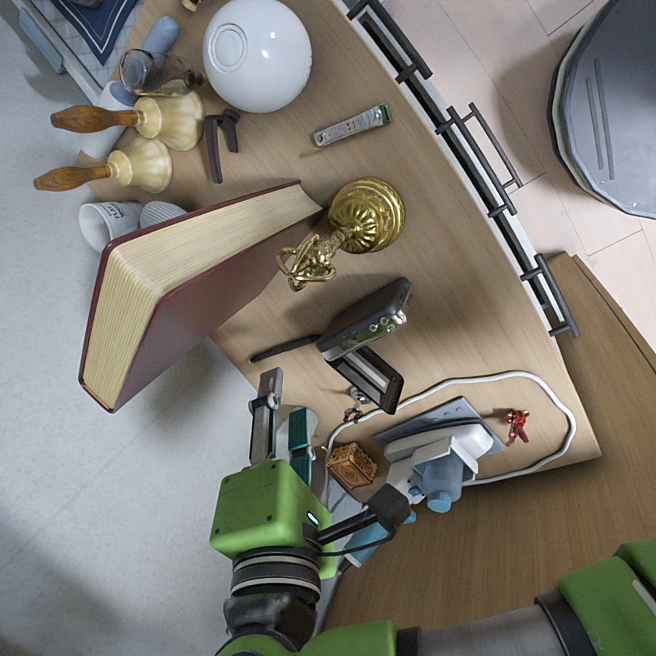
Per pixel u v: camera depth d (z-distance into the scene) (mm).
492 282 343
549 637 126
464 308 369
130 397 275
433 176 311
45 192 431
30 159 427
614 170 636
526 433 423
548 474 454
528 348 364
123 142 412
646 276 915
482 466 481
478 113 592
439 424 454
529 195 944
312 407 545
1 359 326
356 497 639
